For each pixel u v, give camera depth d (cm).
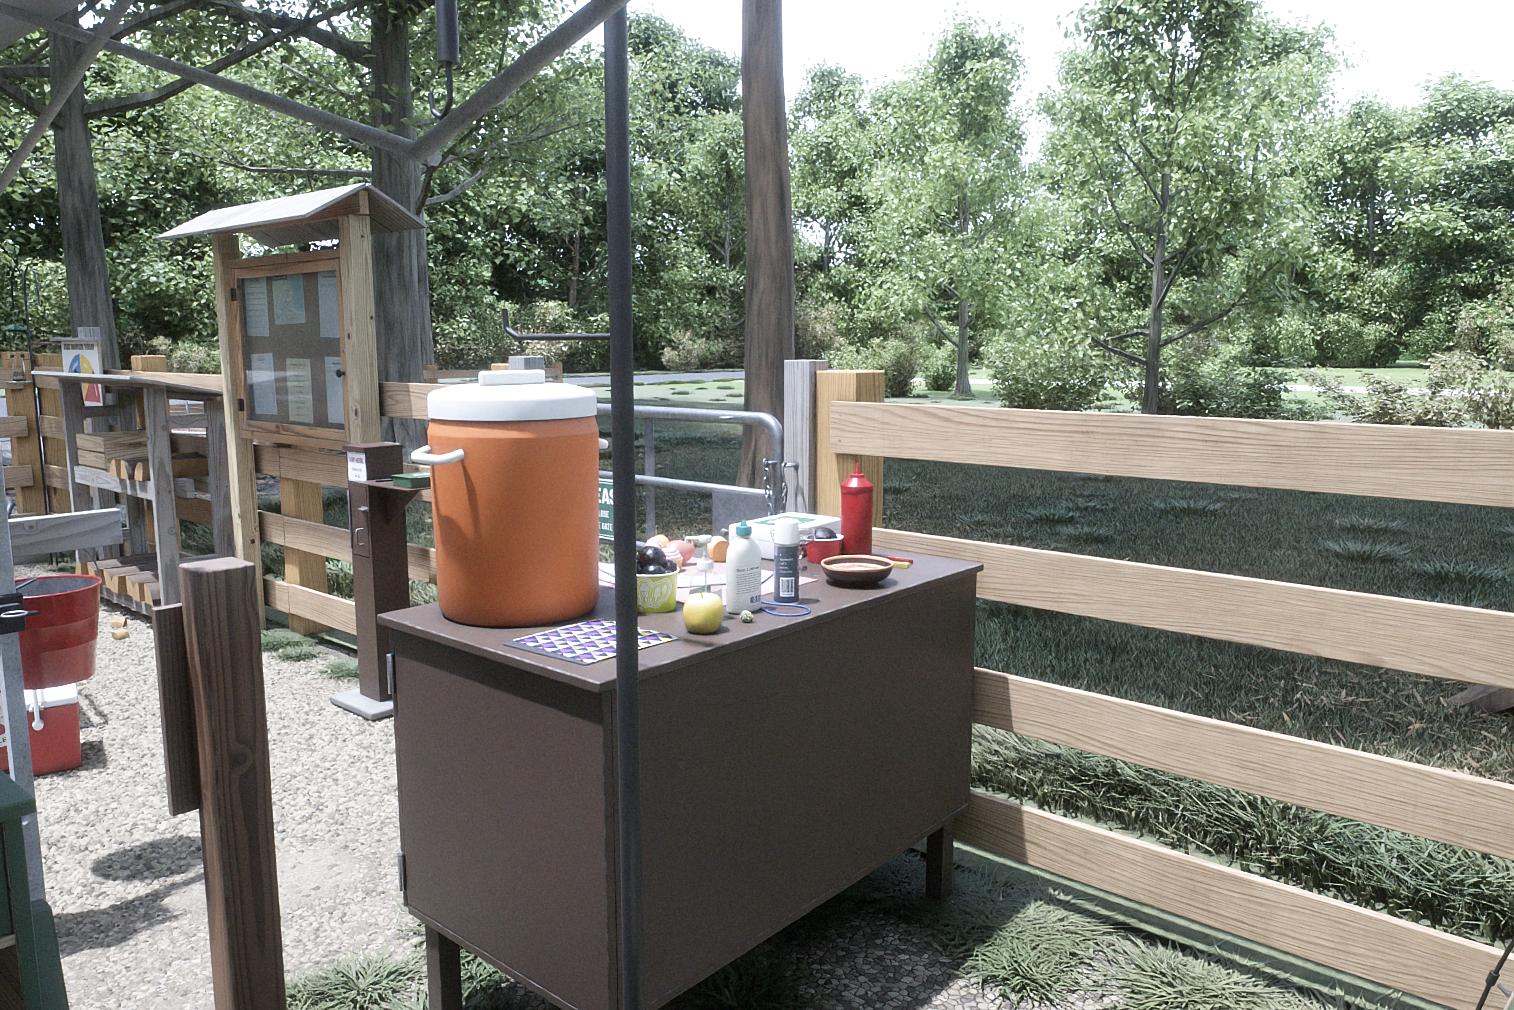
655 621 208.6
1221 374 1941.9
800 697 213.5
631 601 160.3
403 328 1255.4
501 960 201.6
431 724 208.4
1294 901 229.3
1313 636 220.9
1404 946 216.3
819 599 226.1
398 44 1199.9
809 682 215.3
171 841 311.3
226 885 181.8
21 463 730.8
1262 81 1526.3
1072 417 249.6
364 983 240.2
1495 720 399.9
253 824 184.3
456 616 206.4
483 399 196.6
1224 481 228.9
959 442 269.8
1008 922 262.8
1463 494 201.0
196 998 236.3
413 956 247.6
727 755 198.4
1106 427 244.5
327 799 339.9
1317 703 410.9
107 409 602.6
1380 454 209.2
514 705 189.6
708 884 197.9
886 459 1243.2
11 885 124.5
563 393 202.2
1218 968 243.3
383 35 1193.2
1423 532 768.4
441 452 202.0
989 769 353.7
